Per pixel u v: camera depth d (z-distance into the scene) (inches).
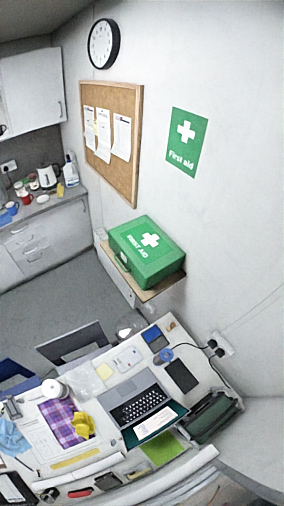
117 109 28.99
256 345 25.17
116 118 30.58
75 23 22.89
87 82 31.35
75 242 79.43
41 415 28.66
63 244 76.06
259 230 18.74
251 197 17.96
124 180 38.77
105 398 32.37
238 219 20.74
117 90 26.17
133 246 33.09
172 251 32.77
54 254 76.72
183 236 31.47
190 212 27.55
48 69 36.05
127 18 15.03
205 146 19.88
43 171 58.84
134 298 56.82
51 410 29.68
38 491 15.22
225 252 24.77
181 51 14.20
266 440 14.29
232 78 12.35
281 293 18.54
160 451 25.33
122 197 42.24
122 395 32.97
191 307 38.69
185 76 16.22
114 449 25.52
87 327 41.43
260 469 9.43
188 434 22.28
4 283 69.38
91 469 20.88
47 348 38.81
